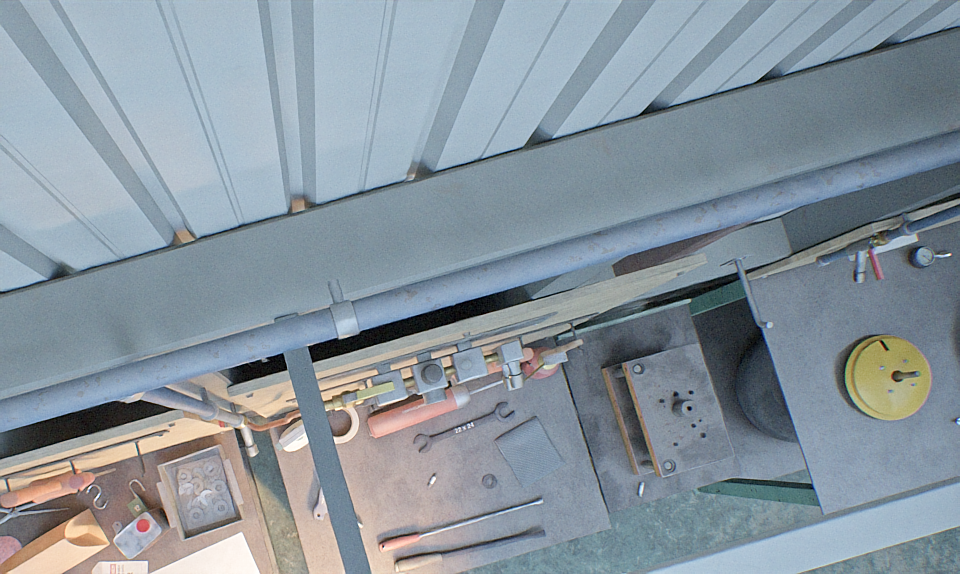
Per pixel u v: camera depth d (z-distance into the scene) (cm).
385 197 88.3
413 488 232.6
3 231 75.3
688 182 88.4
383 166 82.8
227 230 89.4
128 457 228.2
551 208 88.2
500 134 83.2
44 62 48.5
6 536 231.4
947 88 89.1
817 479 232.5
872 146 88.7
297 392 86.7
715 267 214.2
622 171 88.5
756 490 272.3
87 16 43.7
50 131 55.3
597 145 88.7
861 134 88.8
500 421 234.1
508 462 232.7
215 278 87.7
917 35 89.8
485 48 61.8
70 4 42.3
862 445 233.3
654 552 314.7
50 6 45.1
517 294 148.8
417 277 87.9
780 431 292.3
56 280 88.0
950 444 233.2
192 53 50.5
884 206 178.8
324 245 87.9
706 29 70.6
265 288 87.6
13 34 43.9
